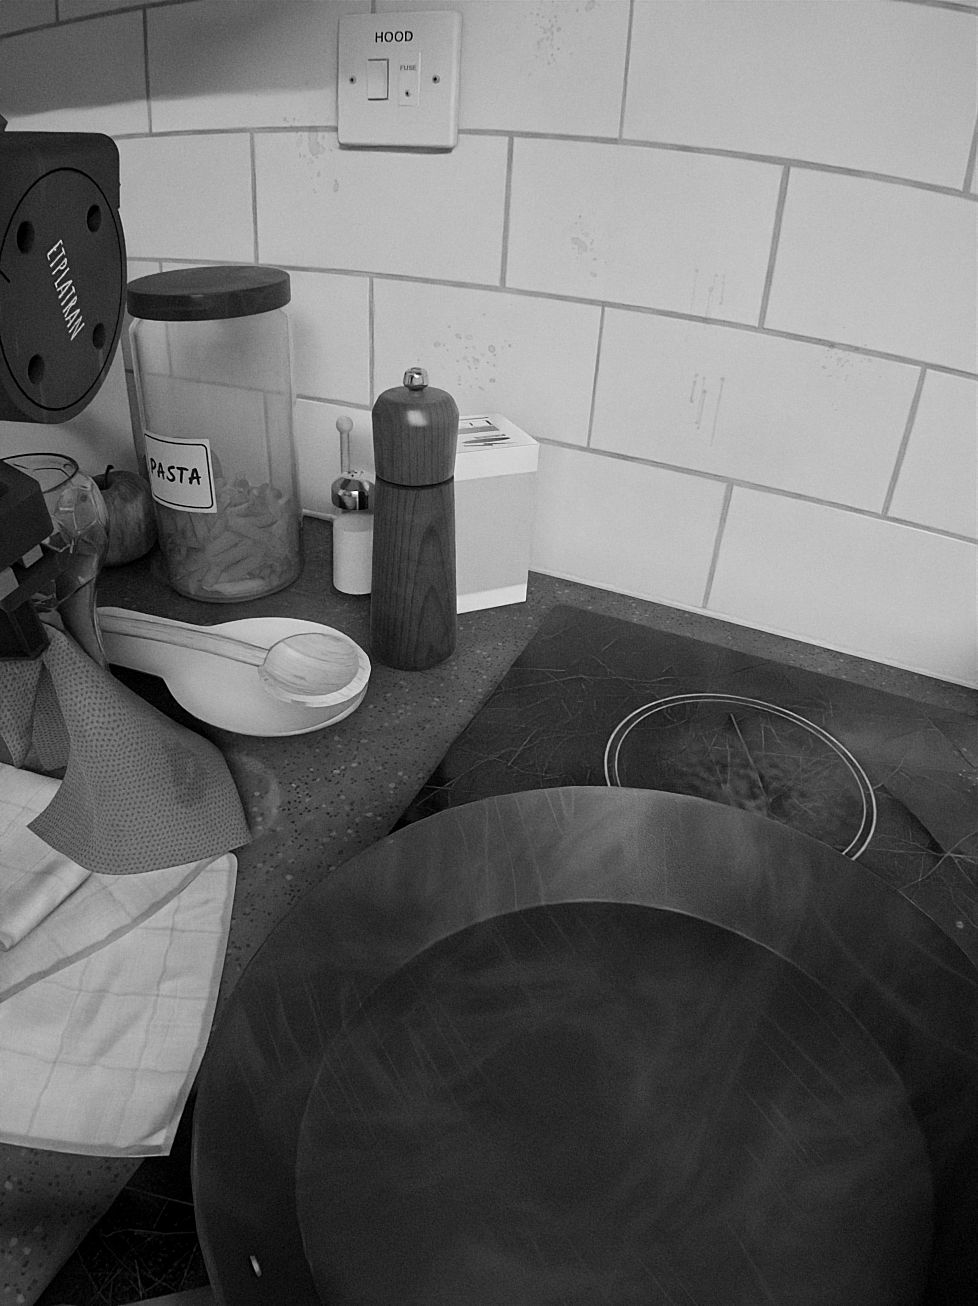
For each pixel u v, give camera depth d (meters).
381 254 0.552
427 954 0.334
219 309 0.460
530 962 0.333
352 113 0.497
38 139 0.148
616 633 0.550
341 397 0.625
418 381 0.433
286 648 0.477
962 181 0.387
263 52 0.504
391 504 0.459
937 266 0.416
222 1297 0.184
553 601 0.592
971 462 0.461
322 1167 0.258
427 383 0.437
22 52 0.572
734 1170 0.260
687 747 0.457
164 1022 0.308
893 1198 0.247
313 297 0.590
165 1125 0.268
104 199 0.173
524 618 0.572
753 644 0.558
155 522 0.603
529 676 0.506
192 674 0.488
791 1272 0.228
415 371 0.432
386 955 0.325
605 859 0.359
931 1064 0.277
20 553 0.240
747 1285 0.226
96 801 0.343
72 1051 0.293
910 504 0.490
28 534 0.240
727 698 0.496
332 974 0.304
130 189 0.603
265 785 0.427
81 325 0.178
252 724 0.457
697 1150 0.266
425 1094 0.283
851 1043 0.301
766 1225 0.243
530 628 0.562
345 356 0.605
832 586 0.540
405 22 0.452
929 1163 0.256
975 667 0.522
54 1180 0.251
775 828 0.340
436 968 0.329
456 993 0.319
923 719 0.485
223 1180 0.221
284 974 0.285
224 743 0.452
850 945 0.319
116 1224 0.237
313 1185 0.252
